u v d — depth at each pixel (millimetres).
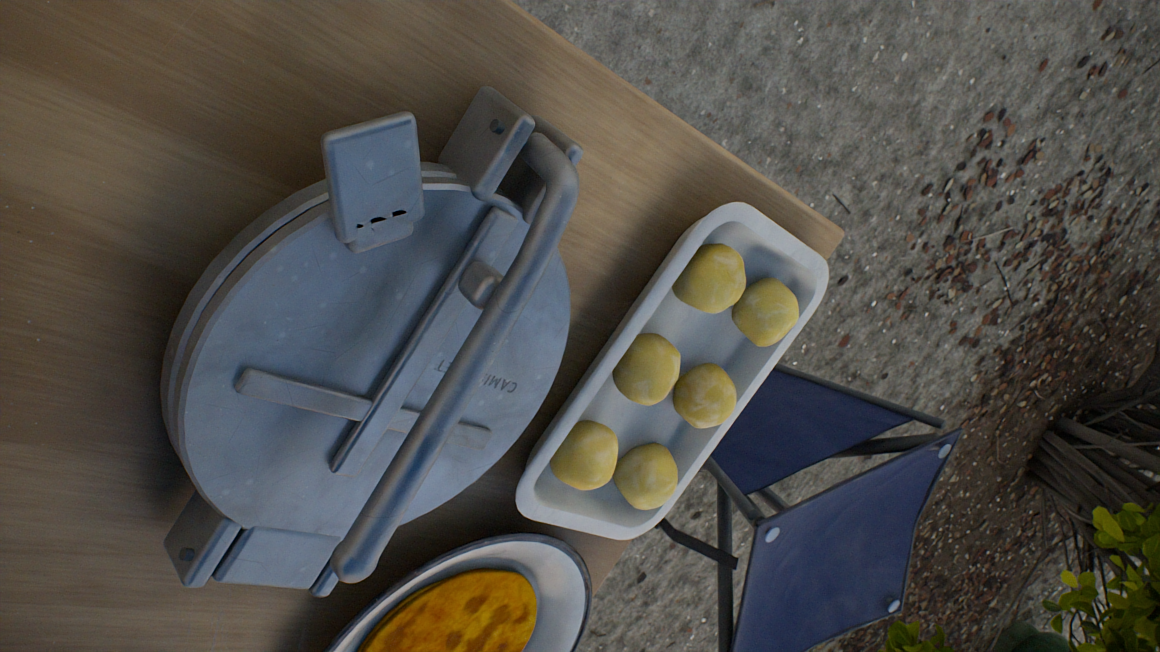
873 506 1639
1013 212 2312
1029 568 3489
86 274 454
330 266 470
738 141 1724
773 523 1425
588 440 657
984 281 2397
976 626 3481
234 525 515
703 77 1610
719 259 637
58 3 398
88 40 409
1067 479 2945
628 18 1475
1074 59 2137
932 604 3199
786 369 1717
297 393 490
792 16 1649
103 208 444
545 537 690
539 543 691
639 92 574
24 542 505
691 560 2313
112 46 415
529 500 661
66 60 409
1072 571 3719
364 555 501
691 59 1578
